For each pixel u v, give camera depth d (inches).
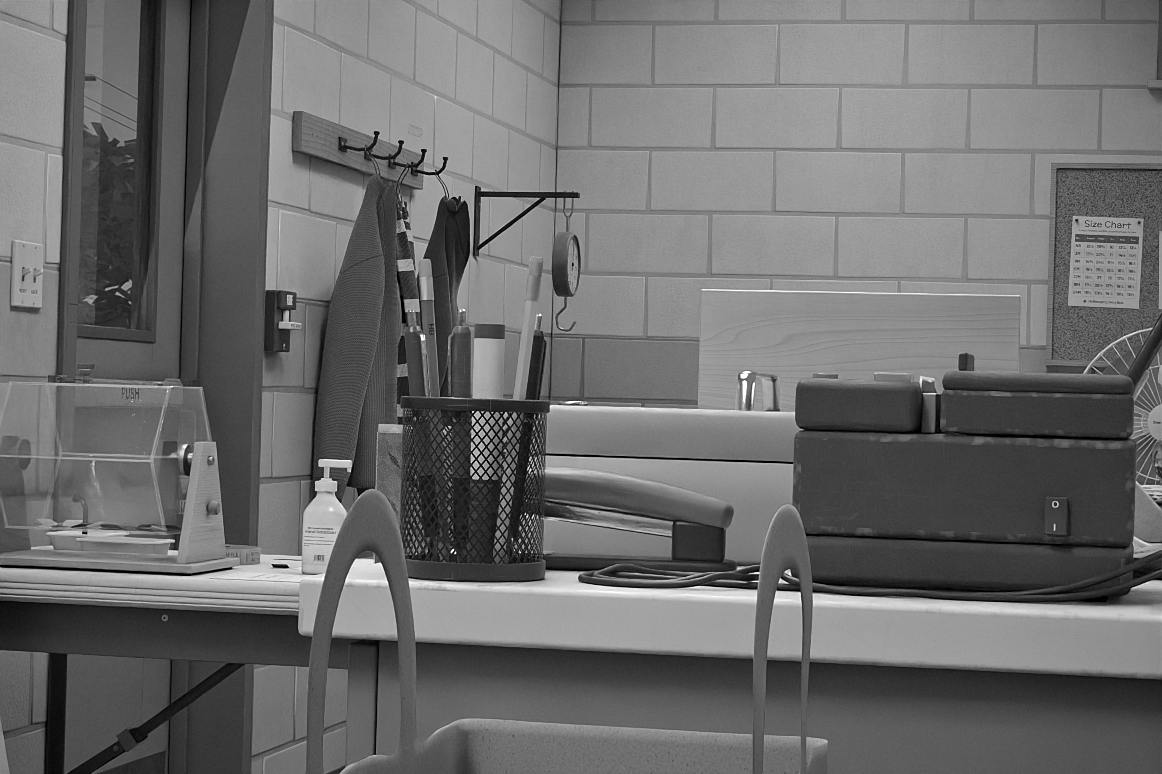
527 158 308.08
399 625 36.27
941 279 312.31
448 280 254.51
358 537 34.08
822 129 315.63
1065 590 51.39
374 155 241.73
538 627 51.83
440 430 53.02
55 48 174.81
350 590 52.71
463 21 277.84
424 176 264.46
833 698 51.28
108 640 144.04
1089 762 50.16
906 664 50.23
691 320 319.01
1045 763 50.35
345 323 230.36
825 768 37.88
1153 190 306.27
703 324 163.41
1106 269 307.36
